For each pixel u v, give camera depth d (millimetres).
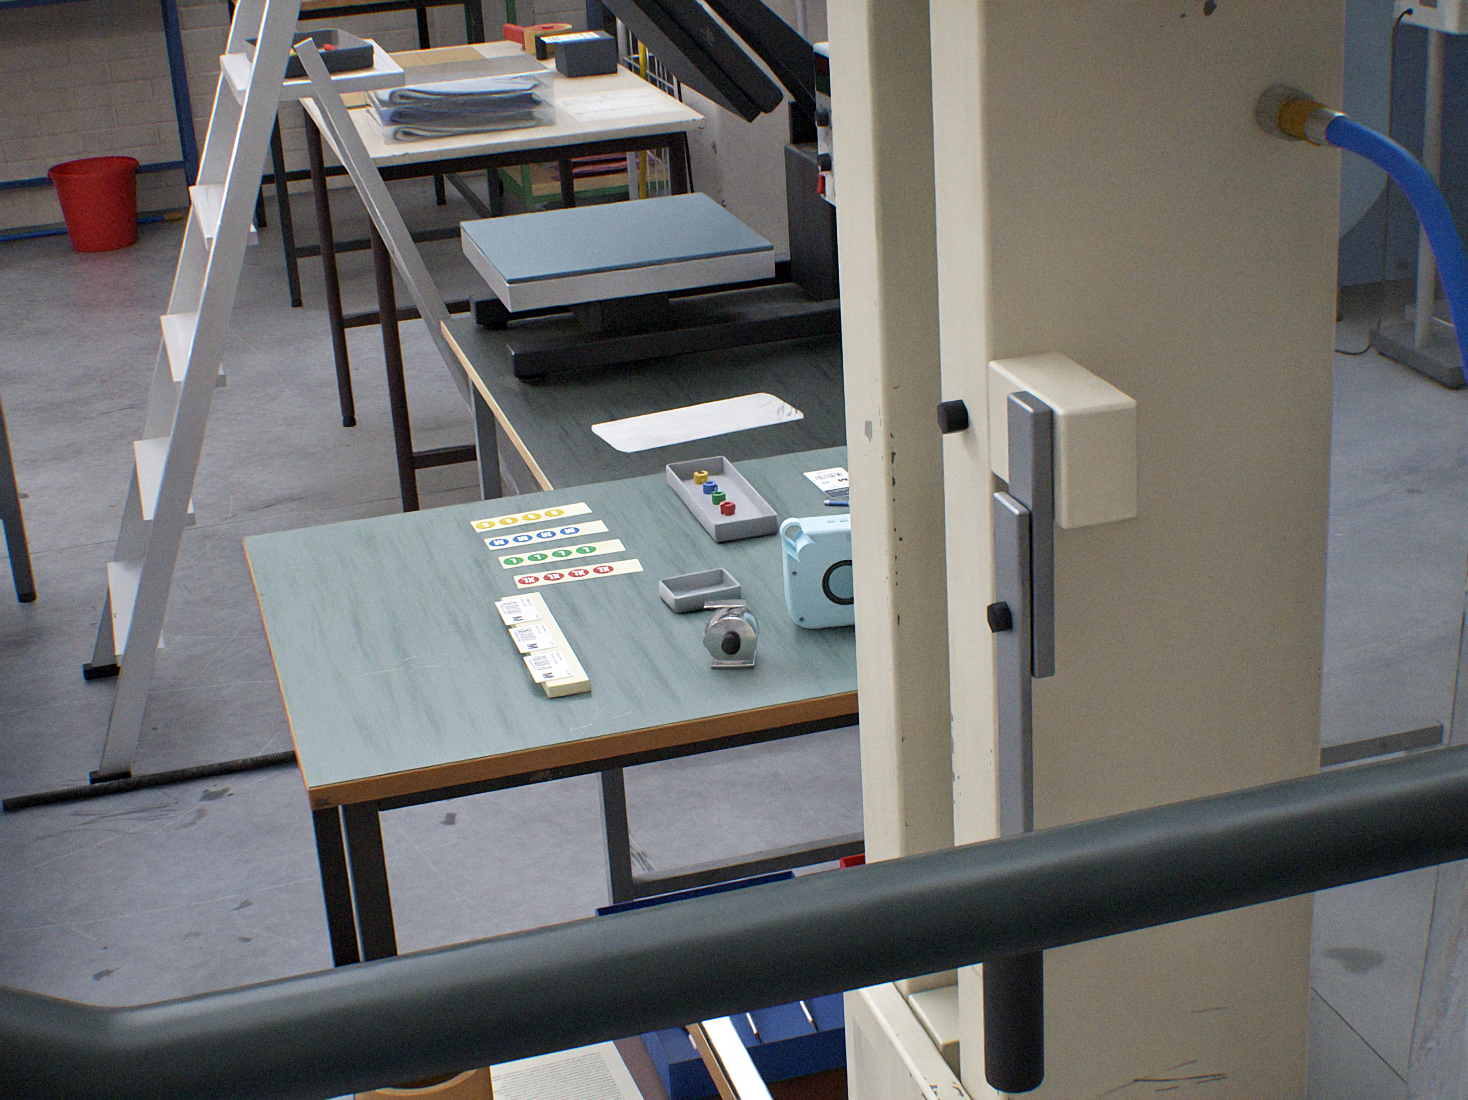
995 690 1238
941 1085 1391
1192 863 189
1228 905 192
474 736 2034
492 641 2229
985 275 1155
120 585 4036
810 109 3444
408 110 4280
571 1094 2416
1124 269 1173
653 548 2434
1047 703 1249
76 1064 168
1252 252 1190
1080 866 187
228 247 3571
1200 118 1156
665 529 2484
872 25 1265
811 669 2123
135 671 3746
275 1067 172
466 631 2256
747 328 3274
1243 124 1164
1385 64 3114
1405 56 5602
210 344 3611
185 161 7855
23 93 7709
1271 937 1346
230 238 3567
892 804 1451
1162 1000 1340
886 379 1340
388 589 2372
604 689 2110
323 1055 173
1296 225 1192
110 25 7713
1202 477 1227
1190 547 1240
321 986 175
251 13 3872
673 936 180
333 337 5449
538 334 3453
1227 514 1239
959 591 1265
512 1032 176
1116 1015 1334
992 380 1165
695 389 3148
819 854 3105
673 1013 180
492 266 3247
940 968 187
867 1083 1515
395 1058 174
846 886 185
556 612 2287
